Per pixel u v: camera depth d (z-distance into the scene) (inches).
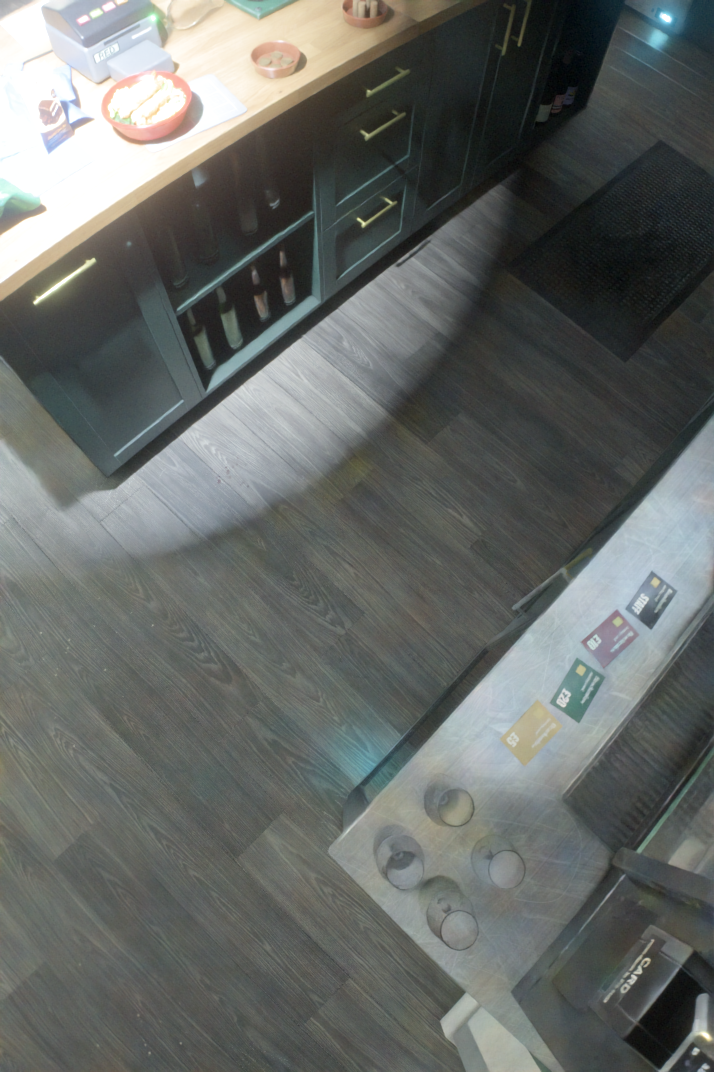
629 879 30.52
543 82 83.00
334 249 76.49
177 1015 59.66
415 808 34.26
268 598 74.50
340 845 33.50
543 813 34.36
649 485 59.11
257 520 77.66
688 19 110.22
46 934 61.59
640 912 27.16
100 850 64.76
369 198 74.01
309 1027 59.85
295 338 86.56
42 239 44.91
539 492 80.22
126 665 71.36
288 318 82.08
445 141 77.25
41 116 44.74
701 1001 13.80
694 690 35.13
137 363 64.64
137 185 46.87
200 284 64.59
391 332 87.42
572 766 35.24
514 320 88.86
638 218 96.18
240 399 83.13
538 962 31.00
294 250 78.21
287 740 69.35
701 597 38.77
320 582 75.36
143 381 67.53
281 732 69.61
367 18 53.35
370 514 78.44
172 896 63.63
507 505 79.48
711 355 88.40
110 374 62.64
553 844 33.82
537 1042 30.38
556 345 87.72
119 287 55.13
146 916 62.80
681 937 23.43
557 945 30.91
